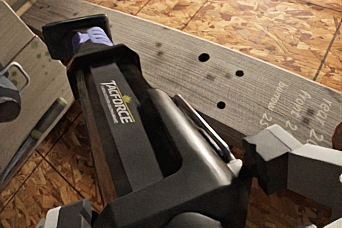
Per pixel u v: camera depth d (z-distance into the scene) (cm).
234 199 7.9
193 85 56.5
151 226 7.1
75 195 56.9
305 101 48.2
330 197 7.2
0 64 44.9
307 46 61.4
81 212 7.9
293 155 7.5
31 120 58.8
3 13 43.0
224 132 50.6
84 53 19.6
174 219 7.3
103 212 7.7
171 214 7.4
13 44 47.3
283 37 64.6
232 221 8.0
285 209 45.1
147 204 7.6
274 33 66.0
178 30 67.9
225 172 8.6
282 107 48.9
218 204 7.7
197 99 54.5
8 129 54.5
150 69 61.9
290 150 7.7
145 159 9.9
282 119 47.7
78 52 22.2
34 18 89.7
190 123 11.6
